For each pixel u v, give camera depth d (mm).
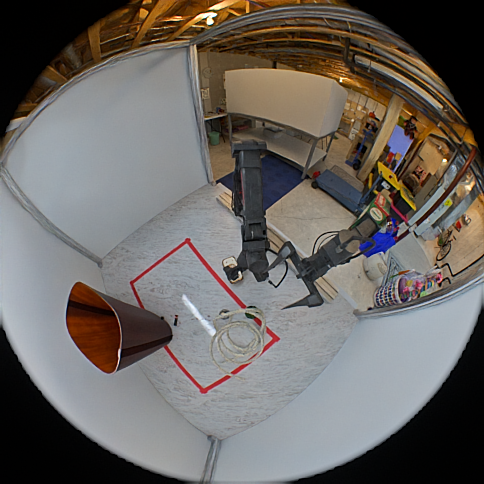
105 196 467
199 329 474
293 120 1547
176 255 647
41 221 197
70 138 186
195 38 161
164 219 763
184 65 285
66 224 342
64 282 256
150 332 310
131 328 234
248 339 455
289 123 1626
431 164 1307
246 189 353
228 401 296
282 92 1297
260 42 860
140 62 171
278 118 1679
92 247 530
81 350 131
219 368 379
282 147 2399
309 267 278
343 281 1301
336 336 423
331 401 162
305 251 1521
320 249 251
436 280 346
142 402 176
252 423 217
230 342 439
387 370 108
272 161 2477
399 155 1278
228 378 362
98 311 316
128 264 612
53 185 213
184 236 702
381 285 1198
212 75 1842
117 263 611
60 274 250
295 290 555
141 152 481
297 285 566
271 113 1685
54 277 209
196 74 336
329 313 485
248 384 345
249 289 565
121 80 186
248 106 1828
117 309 235
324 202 1934
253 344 443
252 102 1720
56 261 251
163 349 413
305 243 1574
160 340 349
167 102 390
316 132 1445
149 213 736
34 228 151
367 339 294
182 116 487
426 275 498
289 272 599
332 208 1873
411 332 127
